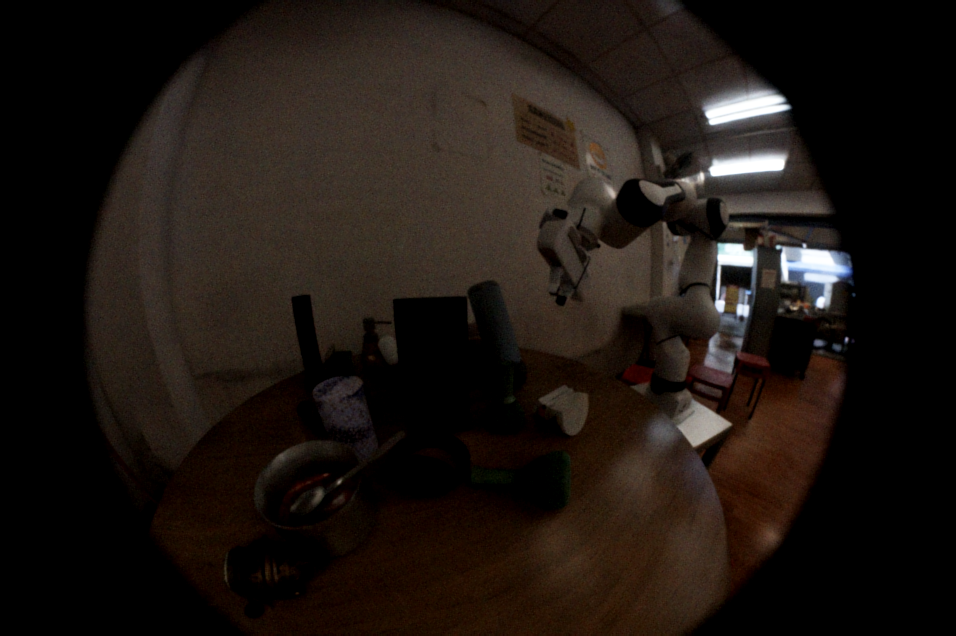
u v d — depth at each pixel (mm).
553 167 1043
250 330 580
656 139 1514
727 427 348
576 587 94
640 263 1702
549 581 107
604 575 97
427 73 641
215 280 484
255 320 586
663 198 274
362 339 786
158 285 316
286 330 649
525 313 1113
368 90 569
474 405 430
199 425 441
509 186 944
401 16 464
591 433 307
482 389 494
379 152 670
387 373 511
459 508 203
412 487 205
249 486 171
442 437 323
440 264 872
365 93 568
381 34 477
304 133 520
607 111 1239
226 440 237
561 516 176
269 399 405
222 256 483
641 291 1786
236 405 570
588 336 1422
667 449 224
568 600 85
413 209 781
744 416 820
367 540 151
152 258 276
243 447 237
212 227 439
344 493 194
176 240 362
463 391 334
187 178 325
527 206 1009
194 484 126
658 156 1534
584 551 128
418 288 850
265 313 602
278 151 495
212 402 512
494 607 90
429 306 301
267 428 303
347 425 250
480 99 781
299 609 59
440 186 806
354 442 257
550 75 920
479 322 498
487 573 123
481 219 913
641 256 1699
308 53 383
